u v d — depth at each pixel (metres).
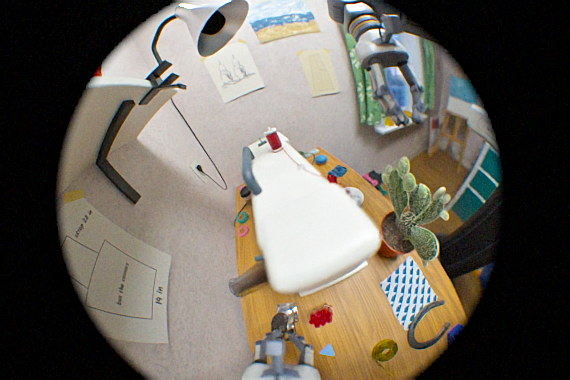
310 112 0.599
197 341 0.120
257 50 0.312
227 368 0.105
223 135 0.574
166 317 0.106
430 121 0.722
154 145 0.252
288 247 0.102
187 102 0.392
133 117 0.102
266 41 0.283
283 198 0.148
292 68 0.409
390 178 0.208
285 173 0.180
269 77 0.427
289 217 0.123
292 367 0.057
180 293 0.175
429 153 0.999
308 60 0.382
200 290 0.230
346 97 0.554
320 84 0.486
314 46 0.321
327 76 0.453
